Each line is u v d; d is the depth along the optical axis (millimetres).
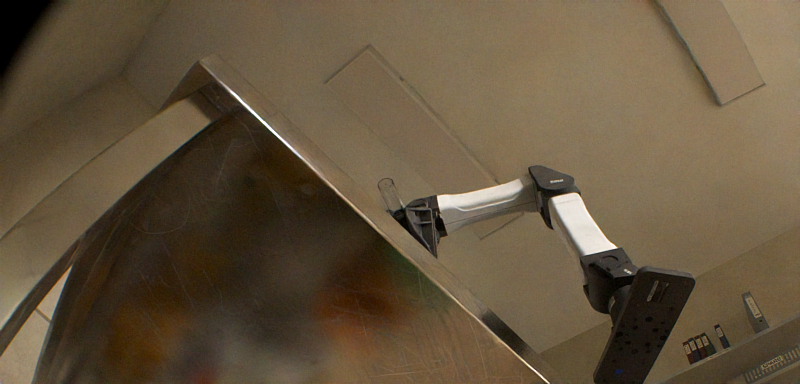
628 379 660
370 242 456
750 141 2376
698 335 2497
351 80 2093
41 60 1038
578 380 3108
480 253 2912
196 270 470
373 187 2587
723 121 2306
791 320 2113
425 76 2163
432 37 2022
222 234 440
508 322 3297
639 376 657
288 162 393
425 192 2622
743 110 2251
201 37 1869
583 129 2375
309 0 1828
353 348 555
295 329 533
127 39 1624
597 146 2441
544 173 889
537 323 3307
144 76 1953
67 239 193
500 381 596
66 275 1394
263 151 383
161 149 278
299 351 558
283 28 1914
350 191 434
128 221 406
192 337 541
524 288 3100
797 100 2174
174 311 510
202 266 466
